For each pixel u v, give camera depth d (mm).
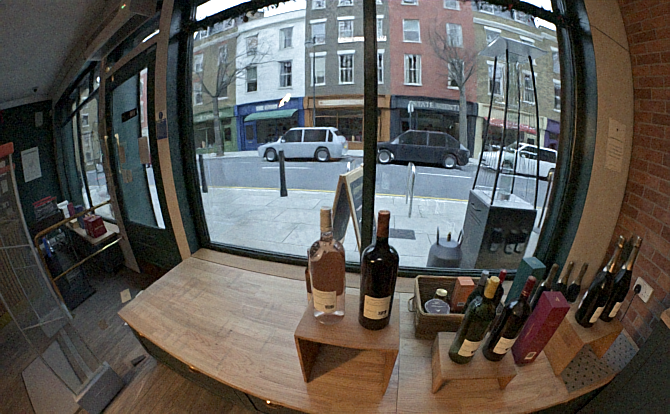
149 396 743
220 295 1123
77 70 1211
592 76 576
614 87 510
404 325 960
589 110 676
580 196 835
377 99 1040
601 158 687
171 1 845
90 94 1443
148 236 1642
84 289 1310
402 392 637
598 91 572
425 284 1063
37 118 1315
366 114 1063
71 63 1171
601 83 545
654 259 383
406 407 577
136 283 1706
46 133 1664
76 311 1072
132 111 1209
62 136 1947
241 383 651
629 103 489
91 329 992
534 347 588
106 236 1649
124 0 609
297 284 1264
